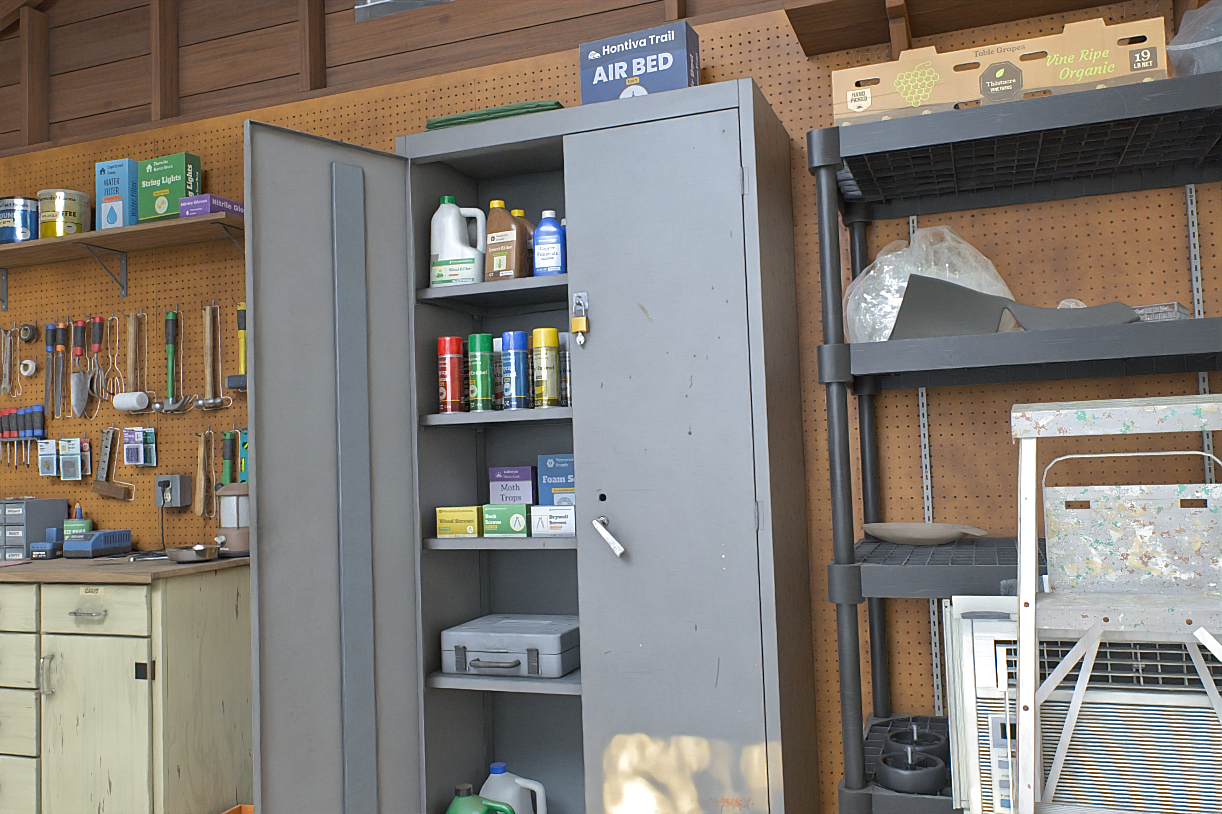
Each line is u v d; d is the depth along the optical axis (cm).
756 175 216.4
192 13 342.9
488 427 282.3
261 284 215.6
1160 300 228.0
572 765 271.6
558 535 237.4
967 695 163.3
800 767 227.6
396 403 239.7
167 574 262.8
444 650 248.5
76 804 266.6
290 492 217.6
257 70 332.2
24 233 332.0
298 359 221.0
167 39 339.6
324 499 223.6
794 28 240.8
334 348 228.0
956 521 241.4
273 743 211.0
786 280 243.7
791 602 227.9
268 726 210.4
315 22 318.3
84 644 267.9
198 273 325.5
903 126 190.2
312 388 223.2
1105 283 232.1
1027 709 145.7
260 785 206.0
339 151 232.3
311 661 218.7
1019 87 186.0
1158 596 147.9
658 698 219.2
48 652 272.2
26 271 352.5
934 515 243.2
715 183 219.3
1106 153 214.6
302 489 219.8
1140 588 152.7
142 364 332.3
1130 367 227.5
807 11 231.7
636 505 222.8
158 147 333.6
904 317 211.7
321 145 228.8
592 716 224.4
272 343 216.6
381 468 235.3
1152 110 175.4
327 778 219.8
